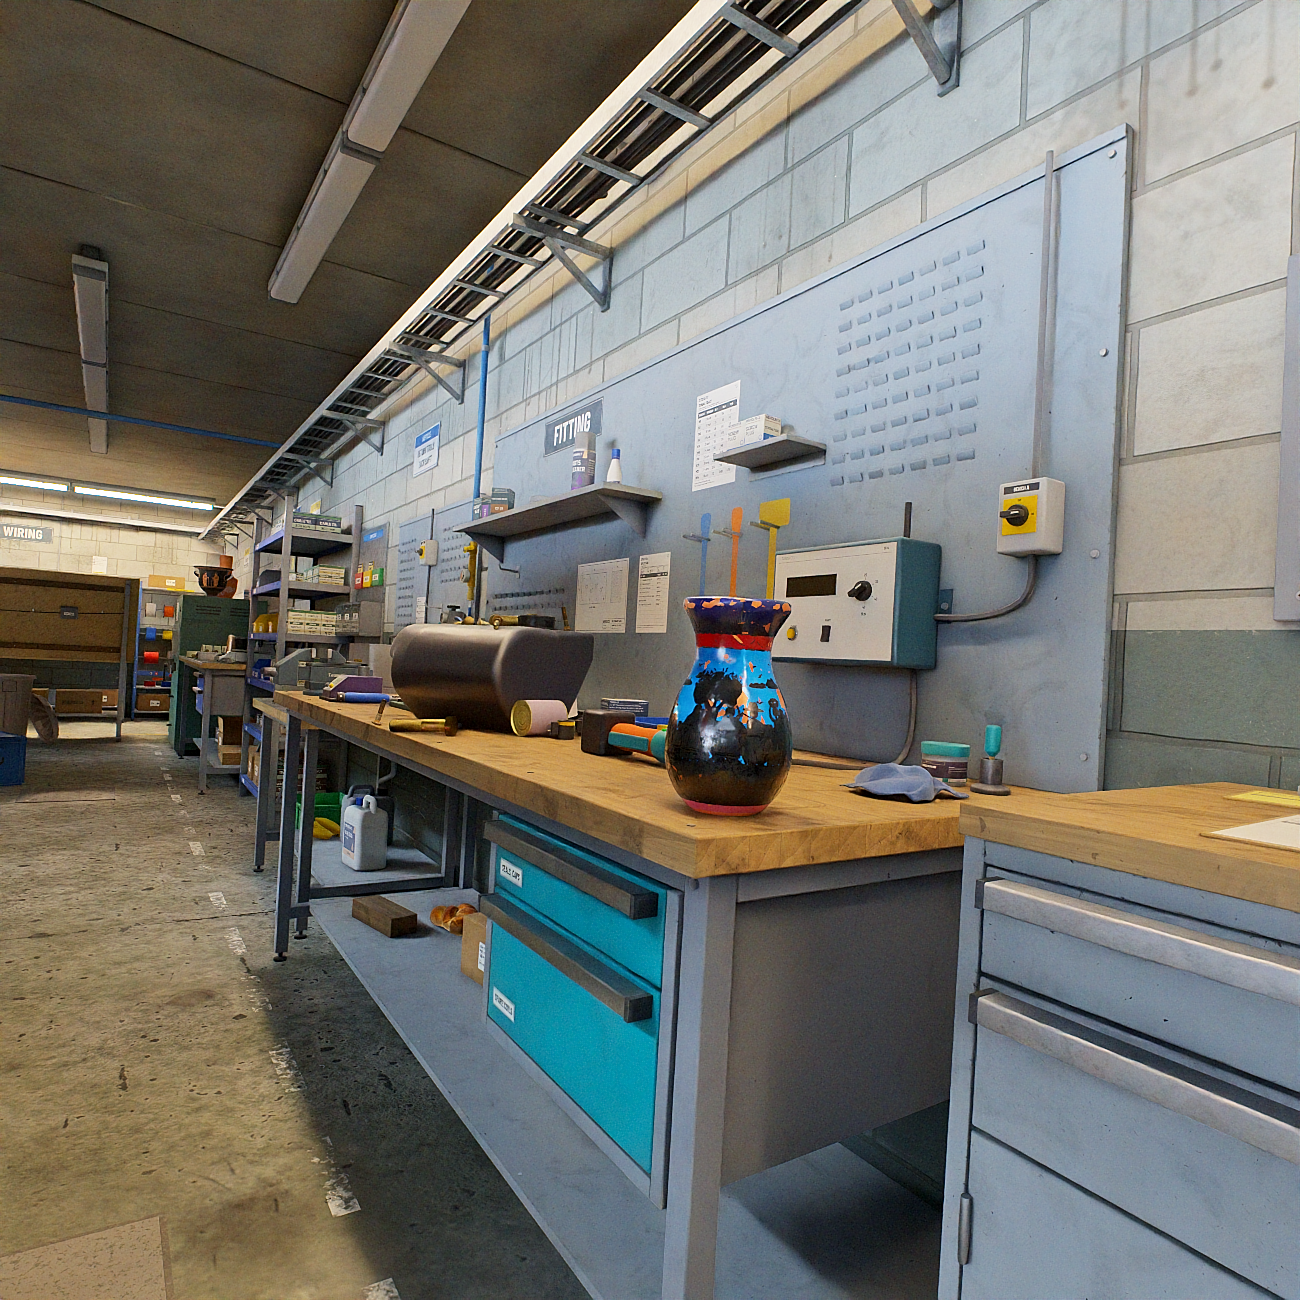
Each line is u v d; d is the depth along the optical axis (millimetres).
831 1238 1286
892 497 1545
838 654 1488
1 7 2308
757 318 1904
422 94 2601
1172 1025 613
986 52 1444
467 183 3088
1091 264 1246
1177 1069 597
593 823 949
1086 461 1238
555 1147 1488
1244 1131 544
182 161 3034
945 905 1109
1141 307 1200
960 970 766
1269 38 1076
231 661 5711
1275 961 542
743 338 1943
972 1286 736
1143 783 1164
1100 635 1207
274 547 5584
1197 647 1115
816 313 1742
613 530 2401
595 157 2102
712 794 892
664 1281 857
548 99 2594
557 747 1512
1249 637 1064
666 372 2211
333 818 4380
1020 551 1264
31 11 2319
